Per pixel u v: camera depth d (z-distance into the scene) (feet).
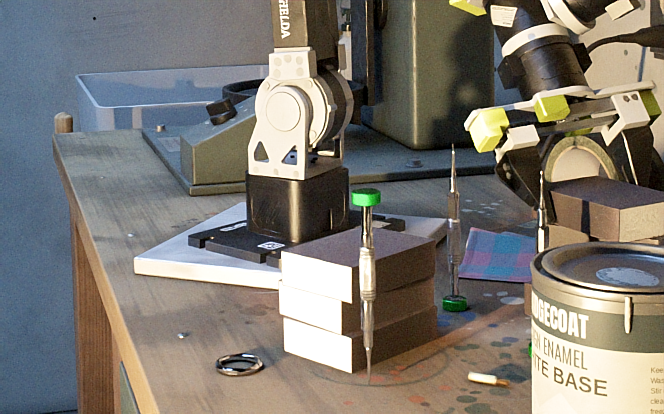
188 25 10.027
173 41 10.011
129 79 9.767
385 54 5.596
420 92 5.293
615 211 2.969
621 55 5.277
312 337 2.955
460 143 5.361
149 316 3.323
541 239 2.912
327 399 2.722
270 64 3.748
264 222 3.816
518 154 3.174
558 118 3.208
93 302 6.017
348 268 2.837
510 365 2.895
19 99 9.779
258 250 3.646
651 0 4.704
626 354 2.126
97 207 4.604
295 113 3.703
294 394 2.755
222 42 10.102
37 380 10.017
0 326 9.910
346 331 2.887
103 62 9.900
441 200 4.575
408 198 4.620
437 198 4.608
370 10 5.517
